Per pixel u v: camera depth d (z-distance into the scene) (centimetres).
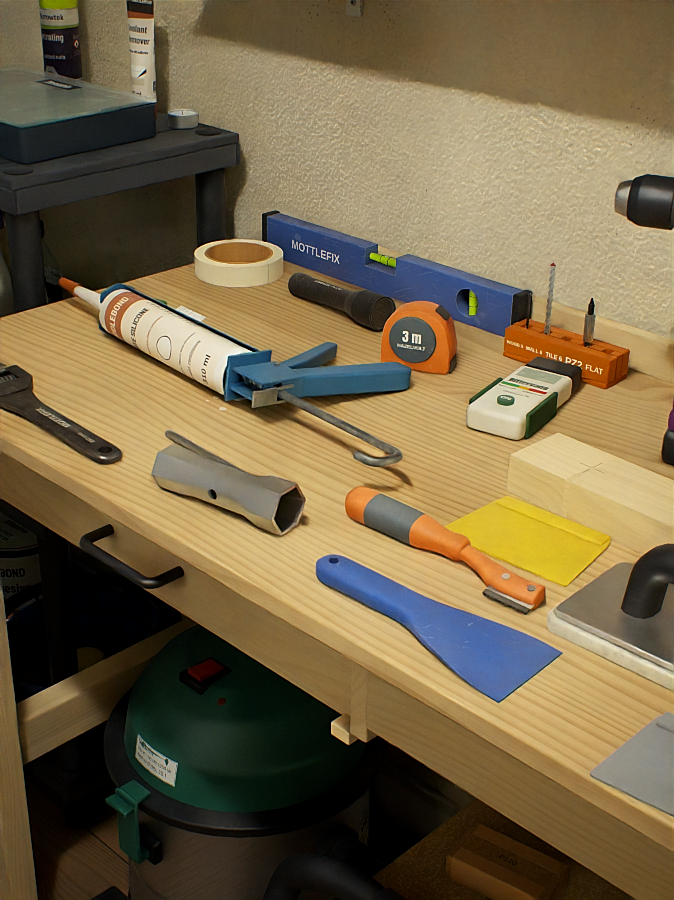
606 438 120.2
